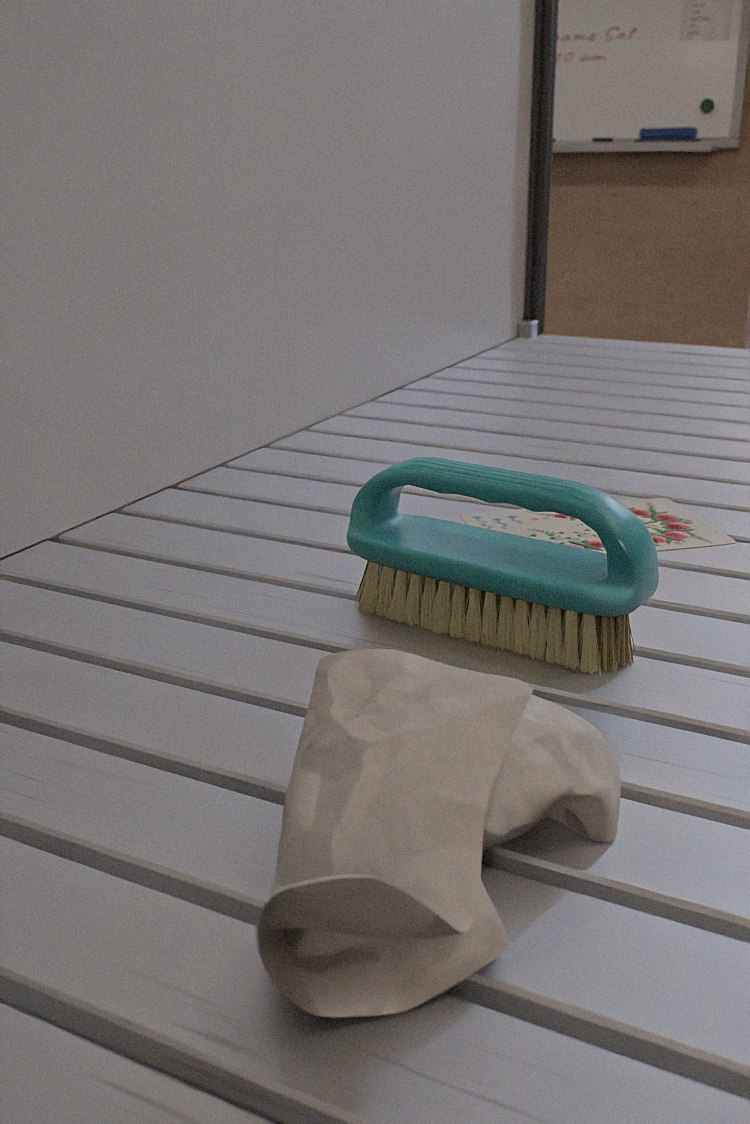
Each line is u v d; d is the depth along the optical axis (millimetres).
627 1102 266
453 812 309
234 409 795
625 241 2392
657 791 393
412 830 313
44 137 595
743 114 2213
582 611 467
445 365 1114
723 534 643
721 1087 280
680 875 348
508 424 895
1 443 602
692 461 789
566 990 301
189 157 706
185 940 321
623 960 312
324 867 321
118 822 377
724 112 2216
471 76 1062
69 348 637
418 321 1043
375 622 531
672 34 2211
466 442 844
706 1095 268
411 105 962
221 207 744
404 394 1003
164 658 496
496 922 305
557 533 646
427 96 987
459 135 1059
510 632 498
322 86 831
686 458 797
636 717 451
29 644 521
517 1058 279
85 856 369
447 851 306
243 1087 277
